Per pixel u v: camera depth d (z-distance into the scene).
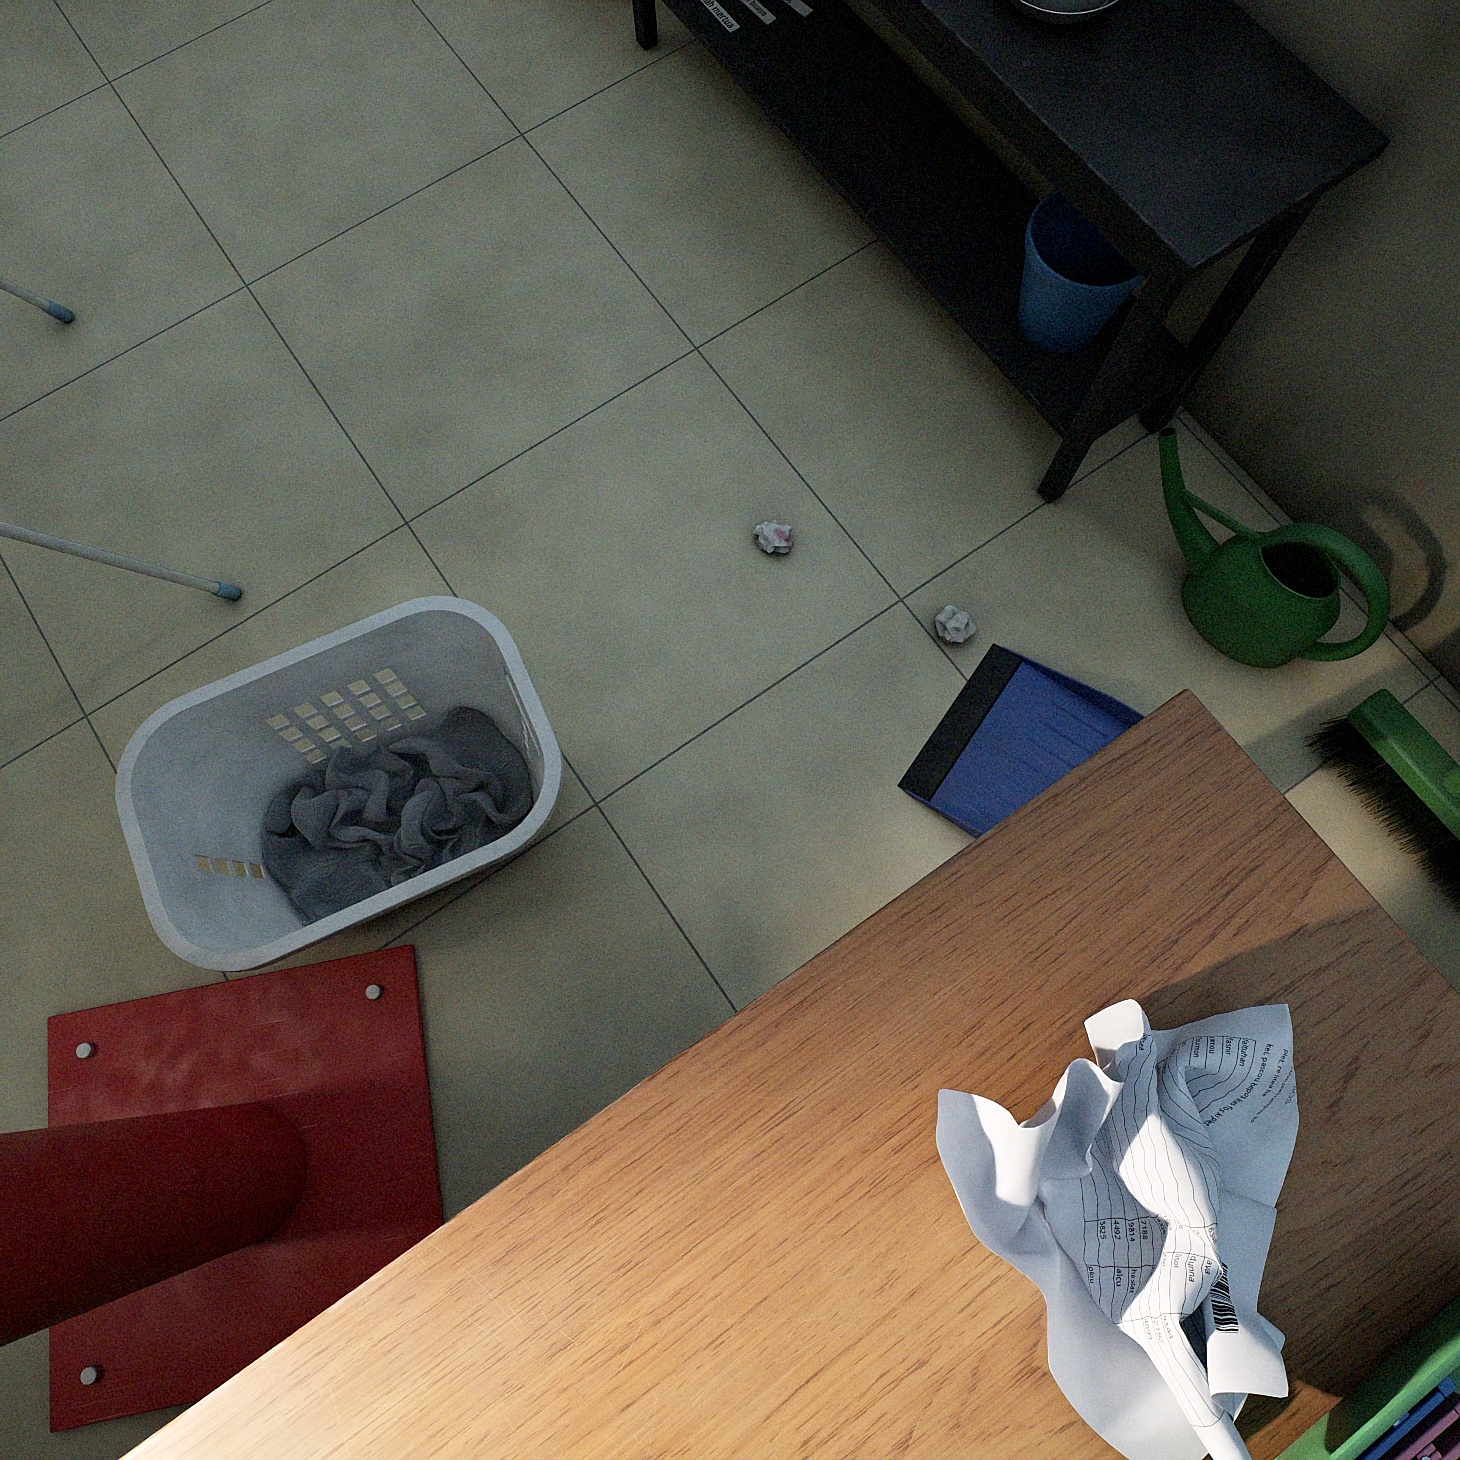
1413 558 1.306
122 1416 1.146
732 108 1.678
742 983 1.279
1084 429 1.290
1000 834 0.570
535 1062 1.257
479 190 1.640
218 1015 1.269
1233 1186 0.516
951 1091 0.504
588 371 1.539
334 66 1.721
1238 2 1.087
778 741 1.368
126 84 1.719
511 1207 0.521
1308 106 1.026
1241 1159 0.517
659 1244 0.514
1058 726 1.362
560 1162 0.526
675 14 1.570
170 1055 1.256
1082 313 1.273
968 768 1.348
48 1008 1.288
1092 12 1.038
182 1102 1.240
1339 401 1.265
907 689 1.385
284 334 1.569
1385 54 0.993
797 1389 0.495
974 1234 0.513
